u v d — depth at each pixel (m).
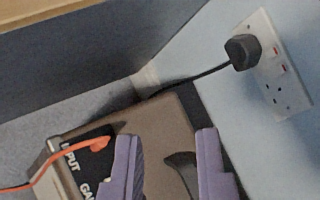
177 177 0.725
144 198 0.694
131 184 0.234
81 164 0.671
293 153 0.746
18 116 0.886
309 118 0.689
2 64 0.573
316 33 0.622
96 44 0.683
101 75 0.885
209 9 0.792
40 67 0.661
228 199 0.222
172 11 0.701
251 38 0.697
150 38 0.792
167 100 0.751
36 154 0.973
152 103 0.741
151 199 0.700
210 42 0.823
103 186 0.232
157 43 0.848
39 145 0.980
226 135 0.885
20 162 0.956
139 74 1.053
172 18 0.737
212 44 0.820
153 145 0.723
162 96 0.752
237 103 0.821
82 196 0.660
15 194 0.935
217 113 0.884
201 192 0.228
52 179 0.711
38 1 0.482
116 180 0.235
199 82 0.897
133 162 0.248
